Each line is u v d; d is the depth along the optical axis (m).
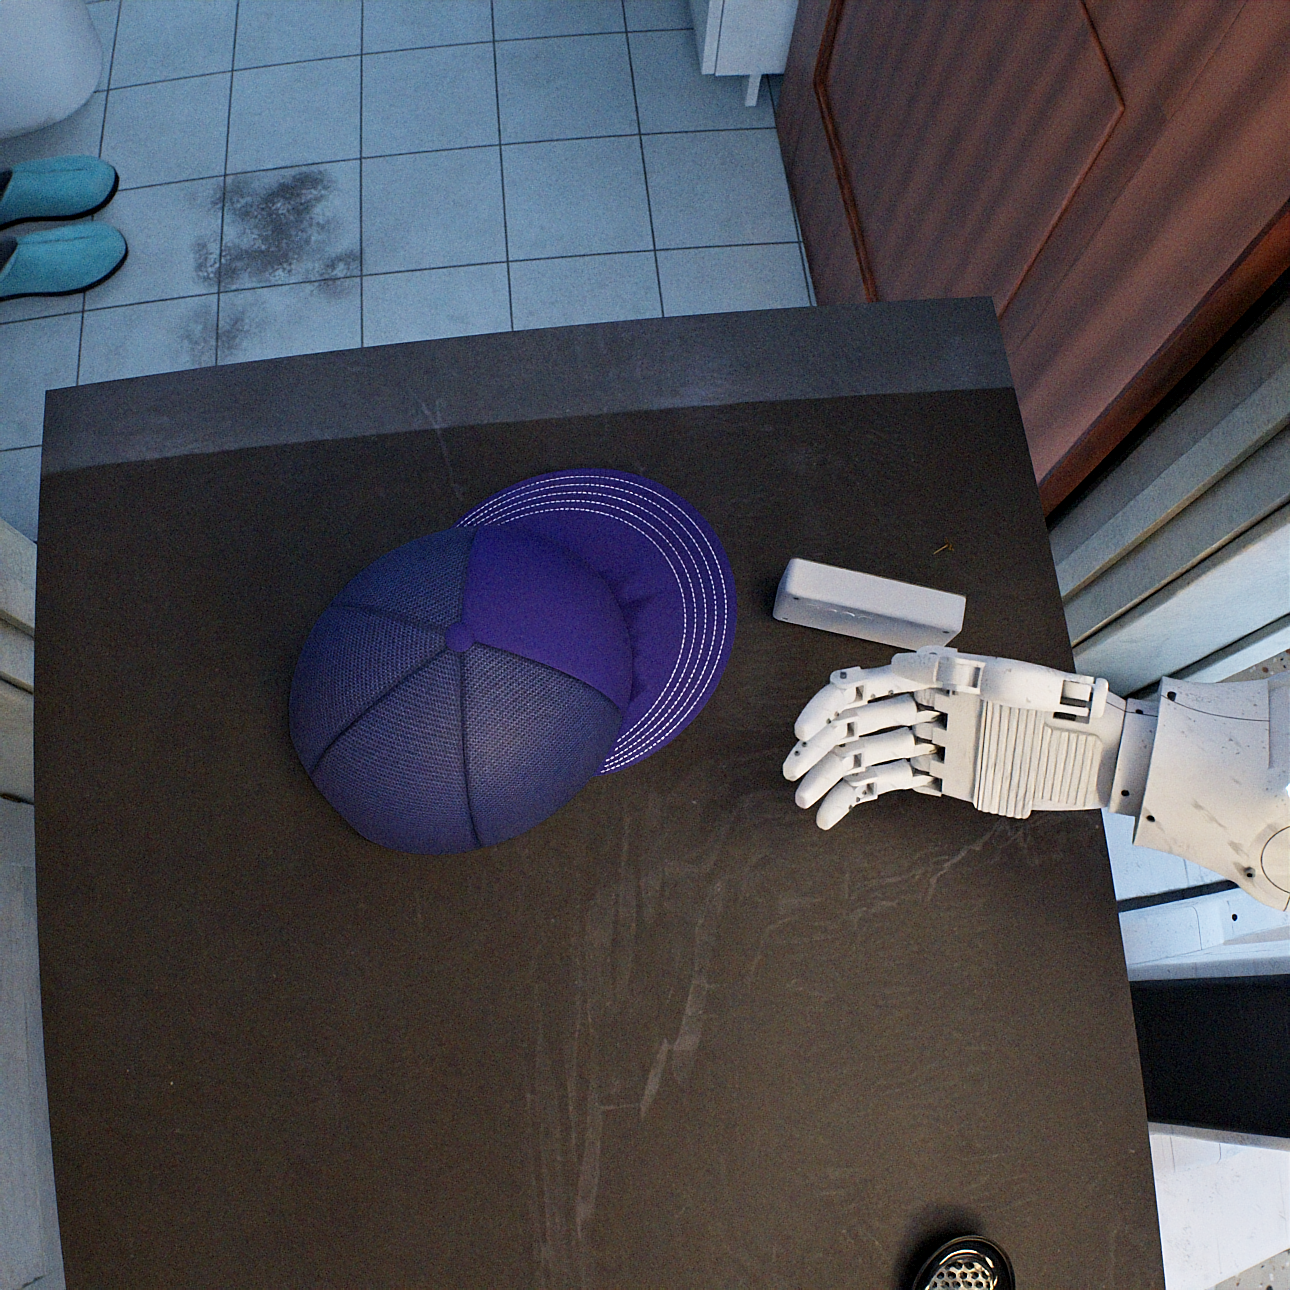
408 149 1.605
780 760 0.670
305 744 0.600
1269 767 0.472
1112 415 0.777
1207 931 0.855
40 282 1.499
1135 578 0.844
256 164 1.595
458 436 0.715
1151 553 0.814
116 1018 0.622
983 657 0.539
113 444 0.709
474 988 0.634
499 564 0.593
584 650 0.596
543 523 0.694
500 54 1.652
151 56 1.647
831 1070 0.627
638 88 1.640
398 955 0.637
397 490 0.705
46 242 1.485
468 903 0.645
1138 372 0.721
